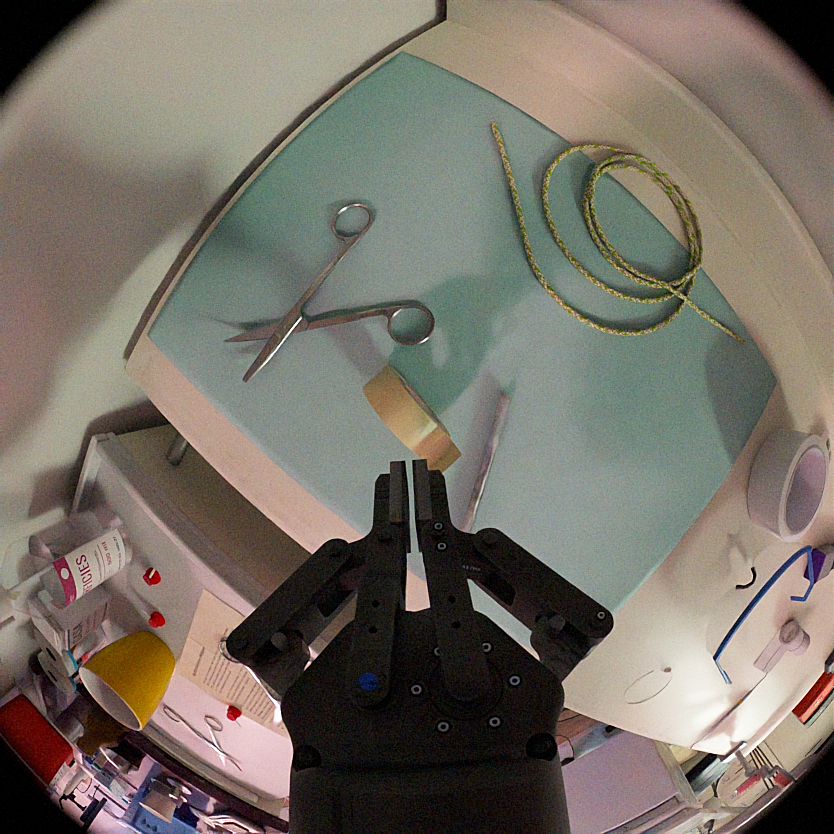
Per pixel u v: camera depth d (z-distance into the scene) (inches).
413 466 6.35
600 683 10.44
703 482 9.42
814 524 9.36
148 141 5.33
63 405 8.27
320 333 9.42
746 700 10.70
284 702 3.20
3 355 4.86
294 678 3.64
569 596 4.08
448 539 5.02
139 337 10.40
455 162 8.71
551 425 9.44
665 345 9.03
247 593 10.36
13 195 2.81
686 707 10.66
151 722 12.85
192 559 10.03
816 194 4.47
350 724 3.00
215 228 9.17
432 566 4.68
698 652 10.21
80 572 7.81
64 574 7.06
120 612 11.60
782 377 8.84
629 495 9.57
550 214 8.65
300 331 9.33
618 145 8.32
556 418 9.42
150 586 11.22
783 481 7.57
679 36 3.90
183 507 11.49
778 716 11.17
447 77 8.28
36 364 6.30
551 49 7.07
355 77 9.00
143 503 9.91
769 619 9.98
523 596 4.38
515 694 3.18
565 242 8.85
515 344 9.25
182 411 9.87
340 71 8.25
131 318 9.42
